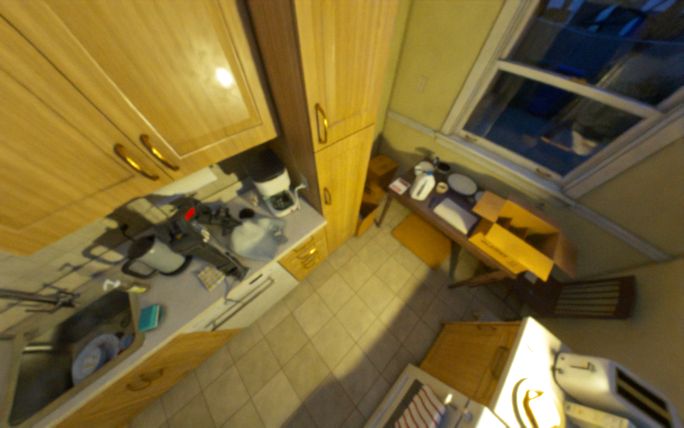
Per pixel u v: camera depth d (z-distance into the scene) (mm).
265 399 1176
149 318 675
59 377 639
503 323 885
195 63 443
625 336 767
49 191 379
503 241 894
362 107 678
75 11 268
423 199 1359
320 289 1649
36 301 583
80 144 379
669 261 800
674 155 652
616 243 971
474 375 791
